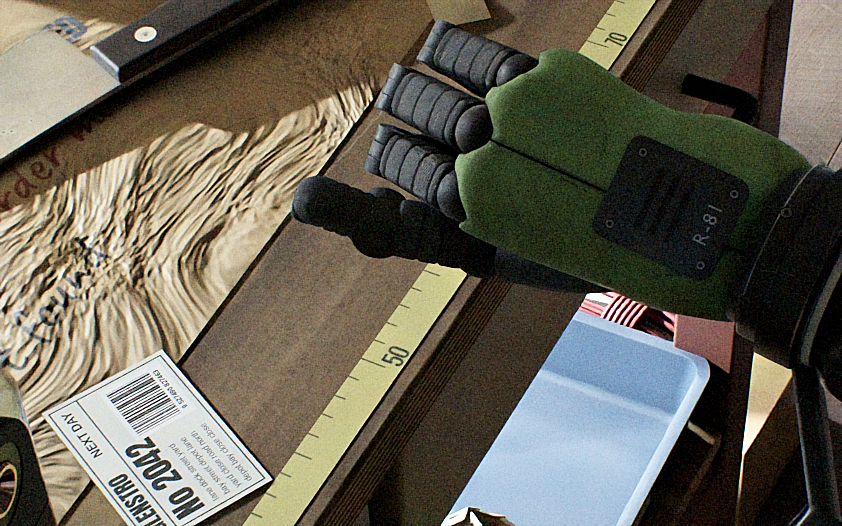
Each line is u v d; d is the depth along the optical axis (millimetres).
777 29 1232
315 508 740
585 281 674
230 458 756
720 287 658
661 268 657
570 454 1466
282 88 889
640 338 1454
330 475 750
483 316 822
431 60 694
